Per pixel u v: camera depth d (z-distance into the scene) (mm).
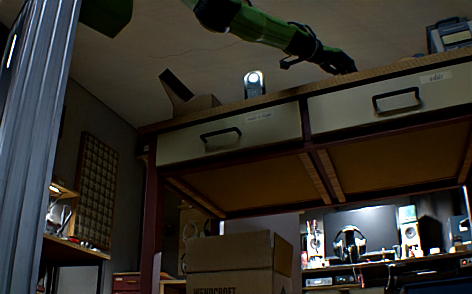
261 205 1533
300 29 1014
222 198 1490
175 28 3226
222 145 1146
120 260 4201
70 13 901
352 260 2724
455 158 1041
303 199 1443
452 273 2266
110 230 4042
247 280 1049
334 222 3146
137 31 3293
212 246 1134
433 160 1068
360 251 2655
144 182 4779
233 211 1625
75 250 2861
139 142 4860
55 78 832
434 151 1017
